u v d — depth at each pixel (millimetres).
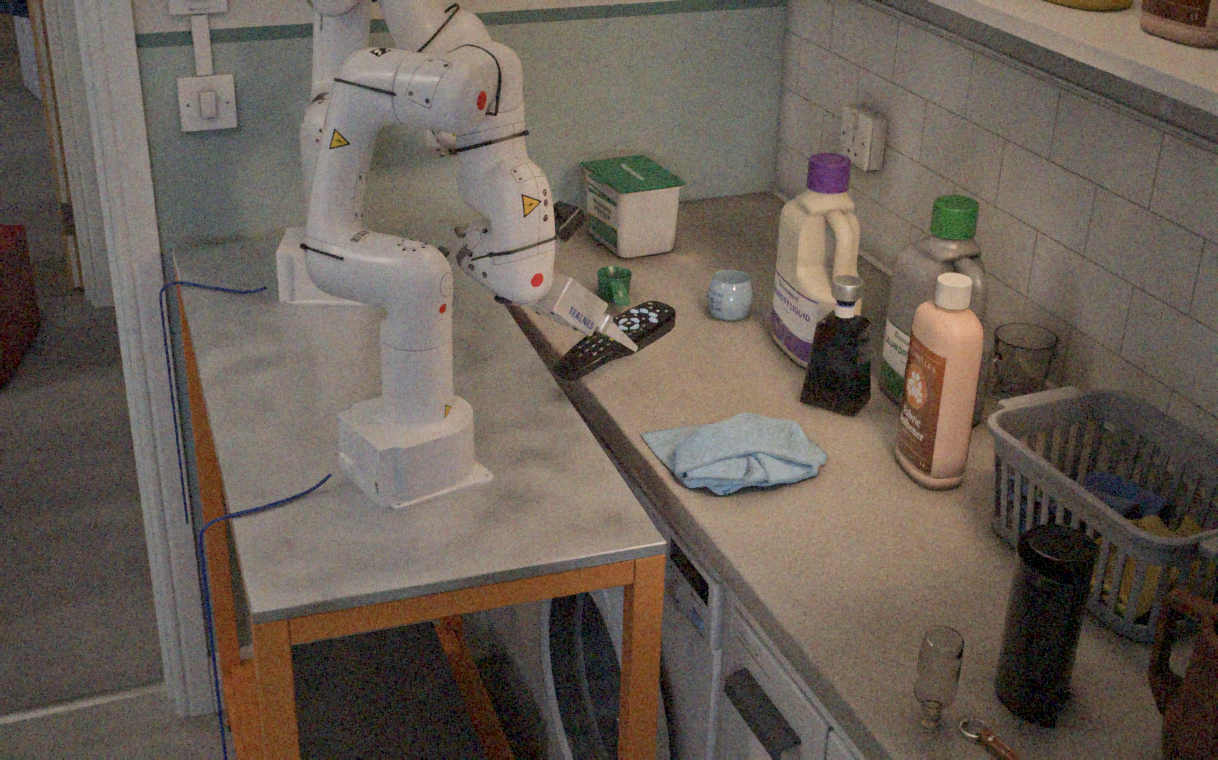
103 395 3875
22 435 3675
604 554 1587
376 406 1708
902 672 1480
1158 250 1824
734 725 1761
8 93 6283
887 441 1906
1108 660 1507
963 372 1727
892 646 1518
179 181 2335
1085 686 1468
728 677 1680
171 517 2561
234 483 1692
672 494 1784
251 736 2486
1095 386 1973
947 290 1718
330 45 2127
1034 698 1401
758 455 1782
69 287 4491
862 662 1493
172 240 2371
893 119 2336
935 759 1366
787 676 1595
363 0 2100
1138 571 1491
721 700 1793
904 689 1456
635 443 1884
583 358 1931
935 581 1625
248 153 2357
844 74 2455
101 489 3458
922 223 2302
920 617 1564
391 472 1638
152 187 2307
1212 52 1523
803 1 2546
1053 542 1395
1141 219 1844
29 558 3198
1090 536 1545
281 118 2352
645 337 1968
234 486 1686
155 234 2339
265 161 2372
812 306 2037
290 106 2350
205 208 2369
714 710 1825
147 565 3187
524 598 1579
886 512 1751
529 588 1576
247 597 1514
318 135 2048
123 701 2786
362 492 1682
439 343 1625
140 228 2326
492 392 1911
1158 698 1352
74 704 2769
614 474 1734
